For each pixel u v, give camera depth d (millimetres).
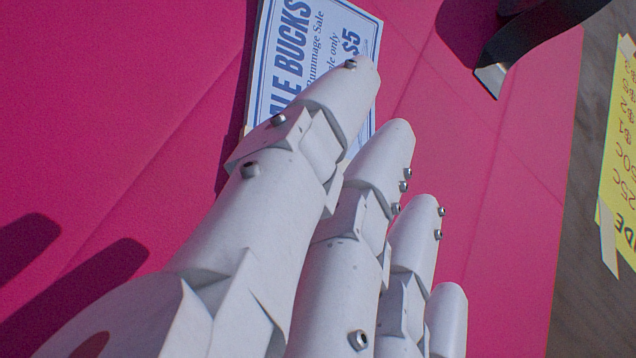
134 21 144
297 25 178
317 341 52
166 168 137
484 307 210
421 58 232
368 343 54
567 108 324
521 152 268
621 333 285
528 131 280
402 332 73
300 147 64
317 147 66
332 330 53
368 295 63
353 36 194
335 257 65
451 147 227
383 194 84
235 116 157
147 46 144
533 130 284
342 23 191
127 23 142
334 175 68
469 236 217
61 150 121
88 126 127
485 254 221
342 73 82
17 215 112
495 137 254
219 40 161
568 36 363
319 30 184
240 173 55
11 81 118
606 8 446
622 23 466
